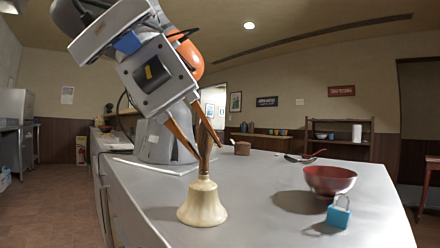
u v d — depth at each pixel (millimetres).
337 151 2259
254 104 3504
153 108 206
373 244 138
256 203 303
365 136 1958
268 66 3274
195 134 5006
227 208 281
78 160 3023
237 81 3884
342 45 2200
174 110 578
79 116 3106
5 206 930
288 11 1774
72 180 2121
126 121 2163
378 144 1809
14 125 1423
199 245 176
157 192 329
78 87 3064
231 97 3985
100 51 136
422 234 806
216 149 1055
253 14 1937
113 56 209
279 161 724
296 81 2828
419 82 1993
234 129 3885
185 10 1913
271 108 3200
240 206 290
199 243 180
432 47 1173
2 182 1145
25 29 1641
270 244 178
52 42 2275
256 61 3498
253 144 3008
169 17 2058
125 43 164
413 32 1352
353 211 233
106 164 562
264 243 180
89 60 134
